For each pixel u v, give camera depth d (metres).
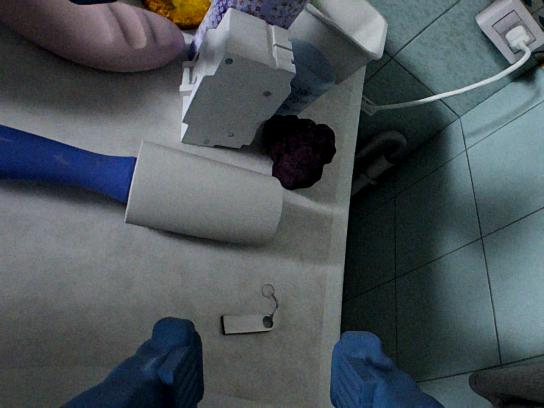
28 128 0.143
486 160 0.603
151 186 0.153
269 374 0.207
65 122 0.156
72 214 0.143
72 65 0.170
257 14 0.219
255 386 0.195
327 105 0.384
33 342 0.117
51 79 0.159
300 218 0.288
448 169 0.667
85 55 0.161
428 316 0.550
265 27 0.206
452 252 0.571
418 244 0.640
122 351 0.139
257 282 0.232
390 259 0.681
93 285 0.140
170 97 0.225
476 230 0.554
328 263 0.291
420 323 0.555
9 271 0.120
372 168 0.764
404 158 0.799
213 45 0.189
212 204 0.182
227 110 0.216
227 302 0.207
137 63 0.188
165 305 0.172
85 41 0.160
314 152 0.276
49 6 0.153
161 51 0.203
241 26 0.187
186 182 0.170
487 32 0.513
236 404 0.179
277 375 0.211
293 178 0.265
